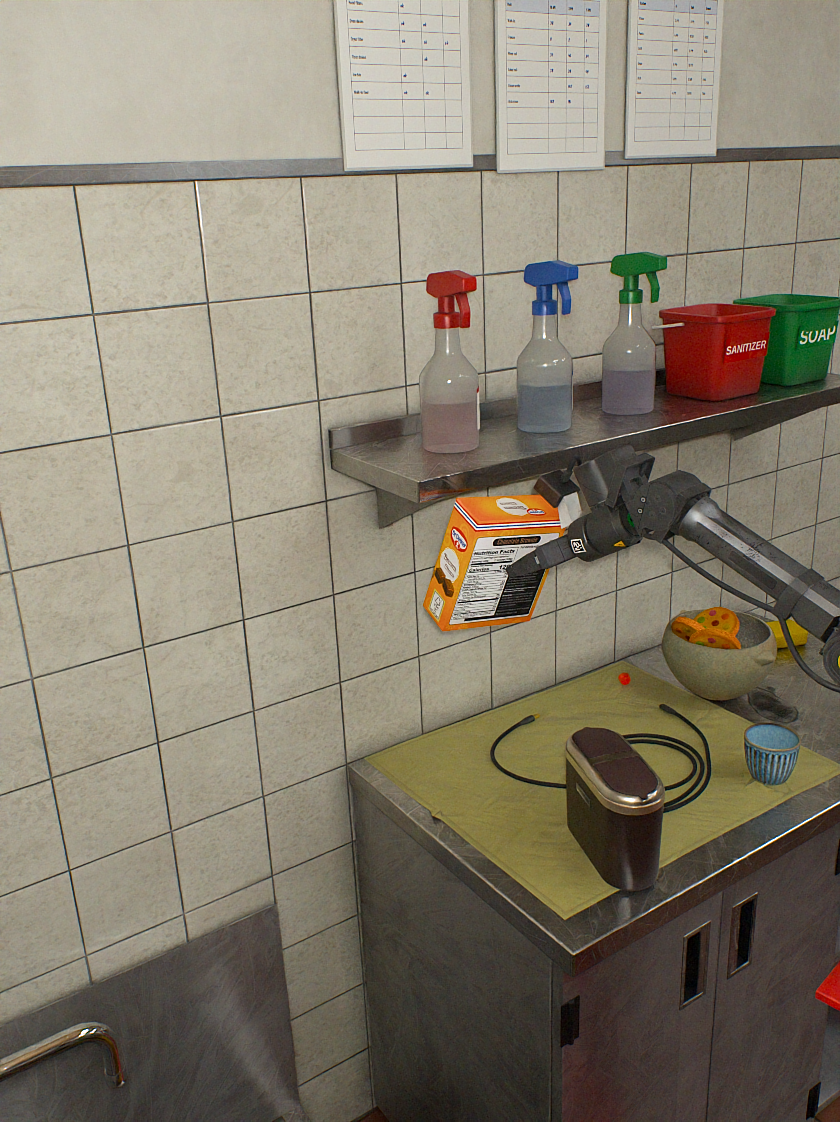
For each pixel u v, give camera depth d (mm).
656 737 1721
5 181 1175
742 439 2054
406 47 1408
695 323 1676
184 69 1256
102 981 1532
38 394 1261
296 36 1323
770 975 1601
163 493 1388
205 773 1546
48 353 1254
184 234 1310
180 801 1534
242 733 1564
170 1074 1652
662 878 1381
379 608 1649
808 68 1876
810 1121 1830
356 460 1446
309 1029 1812
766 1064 1674
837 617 1070
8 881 1411
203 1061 1683
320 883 1735
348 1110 1925
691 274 1847
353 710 1675
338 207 1421
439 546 1685
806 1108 1806
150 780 1495
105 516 1351
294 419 1470
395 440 1540
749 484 2106
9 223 1191
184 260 1319
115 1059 1202
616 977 1362
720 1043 1569
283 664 1573
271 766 1612
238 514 1460
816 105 1914
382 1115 1974
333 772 1686
